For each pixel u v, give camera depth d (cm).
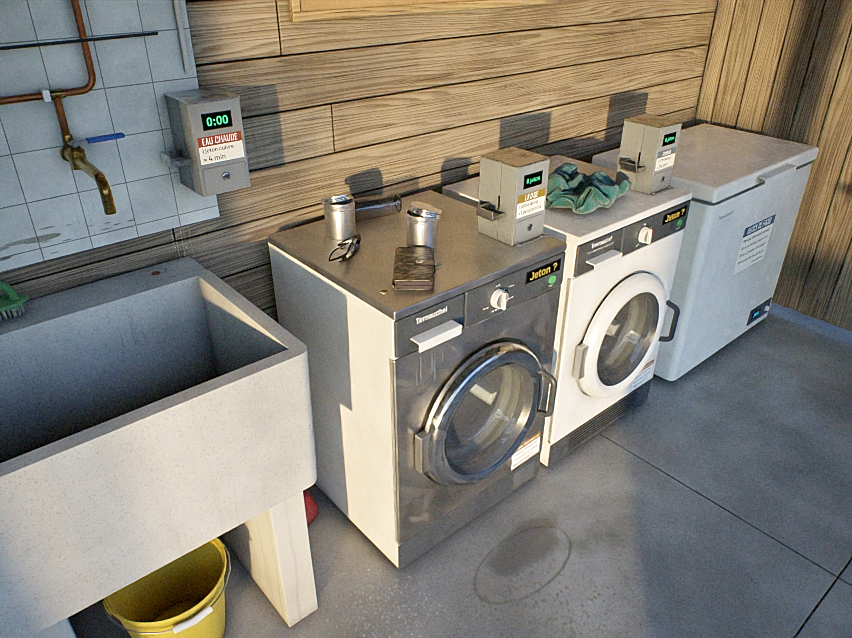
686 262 241.0
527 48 226.3
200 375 172.5
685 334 253.9
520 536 199.7
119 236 158.6
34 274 150.0
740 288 273.7
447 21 199.4
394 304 147.1
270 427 133.3
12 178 138.9
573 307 193.7
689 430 243.7
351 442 183.4
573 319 196.3
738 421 248.4
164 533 126.1
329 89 182.0
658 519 205.8
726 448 235.0
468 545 196.6
